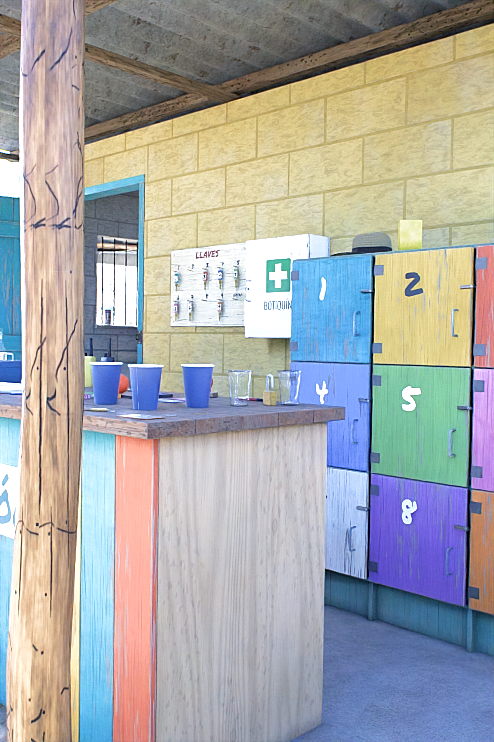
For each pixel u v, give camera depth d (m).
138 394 1.924
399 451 2.858
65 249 1.317
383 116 3.415
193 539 1.793
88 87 4.401
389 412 2.887
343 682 2.435
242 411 1.941
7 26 3.158
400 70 3.350
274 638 2.009
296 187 3.772
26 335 1.321
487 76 3.067
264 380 3.938
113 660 1.813
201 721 1.830
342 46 3.622
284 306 3.615
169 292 4.457
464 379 2.670
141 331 4.631
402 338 2.844
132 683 1.760
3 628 2.179
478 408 2.634
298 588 2.073
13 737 1.329
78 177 1.339
